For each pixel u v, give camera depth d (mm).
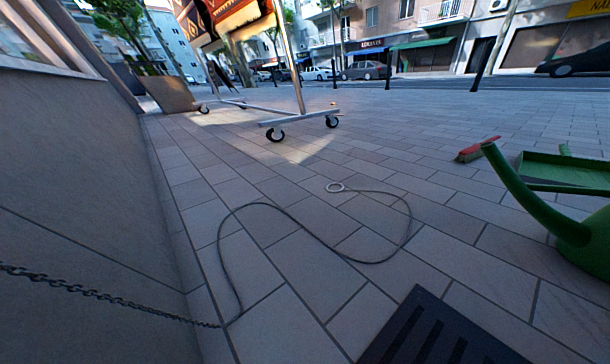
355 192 559
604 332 246
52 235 175
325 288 310
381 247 379
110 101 1067
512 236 391
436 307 276
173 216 492
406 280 317
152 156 900
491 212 458
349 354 236
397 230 418
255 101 2891
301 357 235
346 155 817
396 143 931
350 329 259
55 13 1599
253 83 7348
